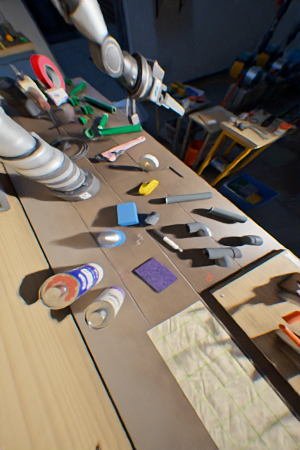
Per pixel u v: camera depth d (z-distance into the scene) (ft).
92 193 1.300
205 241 1.136
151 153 1.543
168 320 0.932
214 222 1.199
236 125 2.695
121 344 0.892
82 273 0.842
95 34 0.532
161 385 0.812
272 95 6.479
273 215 4.127
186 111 3.471
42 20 9.599
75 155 1.518
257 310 0.893
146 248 1.130
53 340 0.778
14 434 0.479
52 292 0.689
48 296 0.682
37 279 0.954
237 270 1.042
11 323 0.678
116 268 1.076
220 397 0.782
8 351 0.604
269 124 2.570
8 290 0.764
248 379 0.807
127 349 0.882
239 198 3.901
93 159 1.536
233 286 0.952
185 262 1.077
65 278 0.757
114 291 0.932
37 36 3.648
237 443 0.715
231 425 0.740
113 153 1.444
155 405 0.781
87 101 1.948
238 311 0.895
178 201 1.219
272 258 1.015
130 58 0.666
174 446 0.721
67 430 0.587
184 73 6.274
